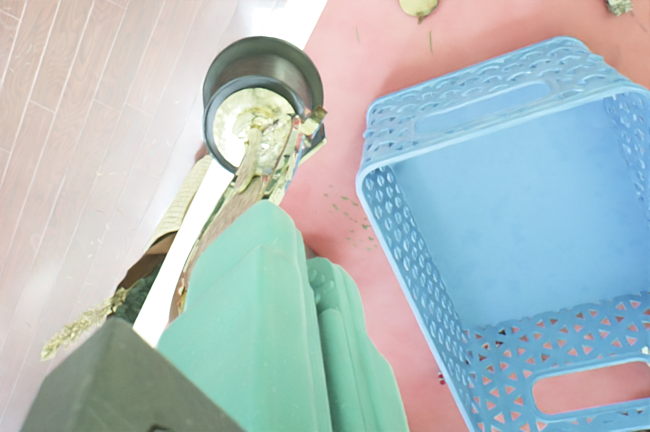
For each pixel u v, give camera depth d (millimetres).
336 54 493
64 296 1627
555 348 488
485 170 492
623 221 484
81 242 1561
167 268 591
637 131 402
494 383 485
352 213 535
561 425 435
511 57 461
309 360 88
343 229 542
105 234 1539
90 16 1359
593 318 497
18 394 1776
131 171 1466
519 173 488
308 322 99
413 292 431
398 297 553
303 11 487
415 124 419
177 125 1404
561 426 434
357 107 504
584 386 546
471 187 499
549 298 517
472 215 507
